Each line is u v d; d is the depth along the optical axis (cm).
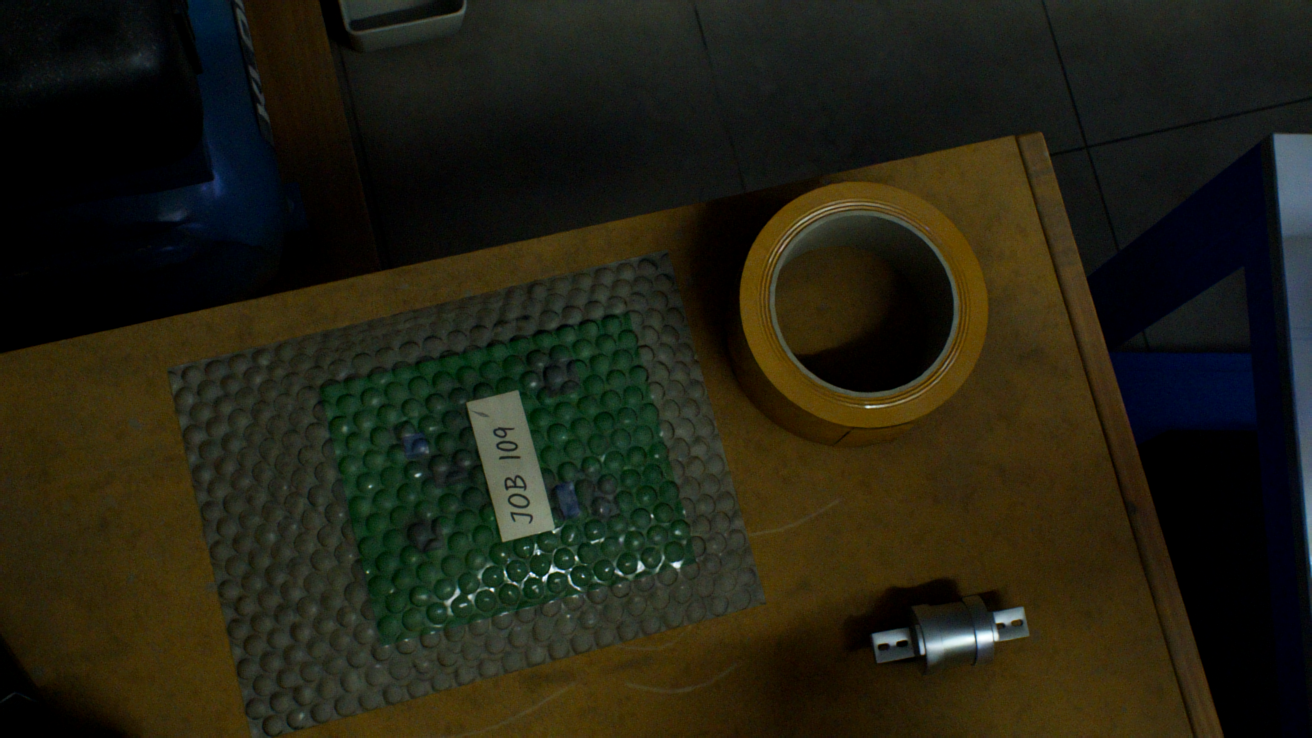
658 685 79.1
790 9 177.7
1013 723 80.4
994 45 179.2
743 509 81.0
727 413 81.8
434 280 81.6
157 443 78.9
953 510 82.0
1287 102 181.2
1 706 74.2
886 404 77.7
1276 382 103.9
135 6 107.9
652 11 176.1
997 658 80.9
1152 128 179.2
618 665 79.1
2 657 74.8
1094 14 181.0
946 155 85.3
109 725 76.4
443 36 172.6
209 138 128.7
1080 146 178.0
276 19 161.6
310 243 152.3
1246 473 146.6
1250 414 158.3
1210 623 143.8
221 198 128.4
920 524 81.7
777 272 78.3
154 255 105.3
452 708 78.0
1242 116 180.4
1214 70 181.1
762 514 81.0
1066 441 83.2
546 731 78.2
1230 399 158.4
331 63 161.4
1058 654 81.2
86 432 78.7
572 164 172.3
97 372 79.2
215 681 77.2
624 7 175.9
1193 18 182.0
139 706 76.7
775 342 77.7
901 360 83.1
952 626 78.1
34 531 77.6
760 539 80.8
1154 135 179.1
